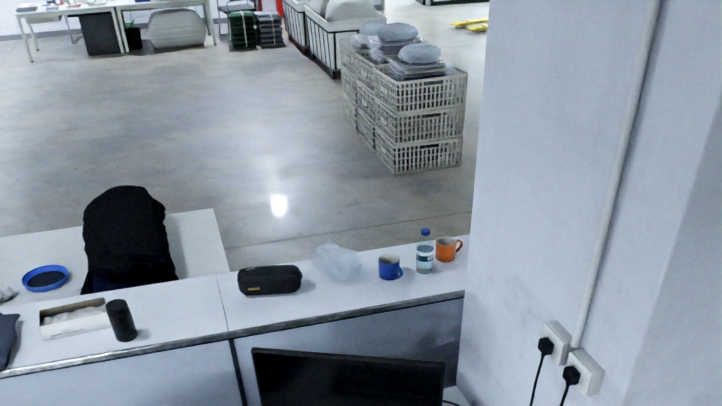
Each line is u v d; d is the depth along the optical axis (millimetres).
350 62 5822
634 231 1217
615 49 1160
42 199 5026
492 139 1701
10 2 9546
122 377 2276
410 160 5229
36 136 6220
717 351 1359
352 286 2511
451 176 5230
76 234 3088
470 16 10508
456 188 5039
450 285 2503
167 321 2340
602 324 1382
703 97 987
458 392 2171
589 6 1204
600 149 1266
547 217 1514
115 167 5529
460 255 2689
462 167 5376
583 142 1316
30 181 5322
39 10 8367
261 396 1889
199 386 2399
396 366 1732
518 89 1519
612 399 1400
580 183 1356
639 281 1232
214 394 2443
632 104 1118
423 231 2467
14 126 6482
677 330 1273
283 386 1847
